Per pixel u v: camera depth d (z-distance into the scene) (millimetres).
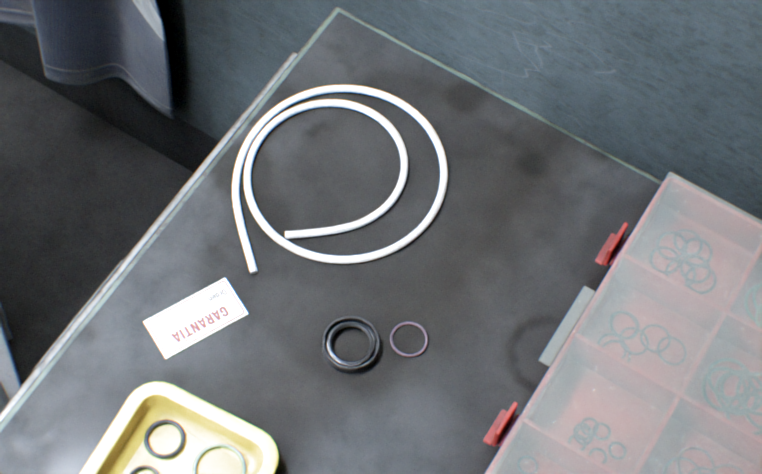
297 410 887
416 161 979
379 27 1488
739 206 1377
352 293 928
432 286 933
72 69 1848
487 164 980
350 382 898
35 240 1971
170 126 1960
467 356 910
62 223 1986
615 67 1321
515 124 997
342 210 958
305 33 1578
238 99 1787
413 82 1011
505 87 1444
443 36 1436
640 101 1339
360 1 1471
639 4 1236
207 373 897
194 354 902
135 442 868
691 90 1285
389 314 922
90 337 905
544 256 948
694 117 1312
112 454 854
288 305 922
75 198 2006
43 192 2008
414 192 967
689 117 1316
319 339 911
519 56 1390
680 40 1242
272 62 1668
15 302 1925
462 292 932
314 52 1019
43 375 894
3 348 1742
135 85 1879
